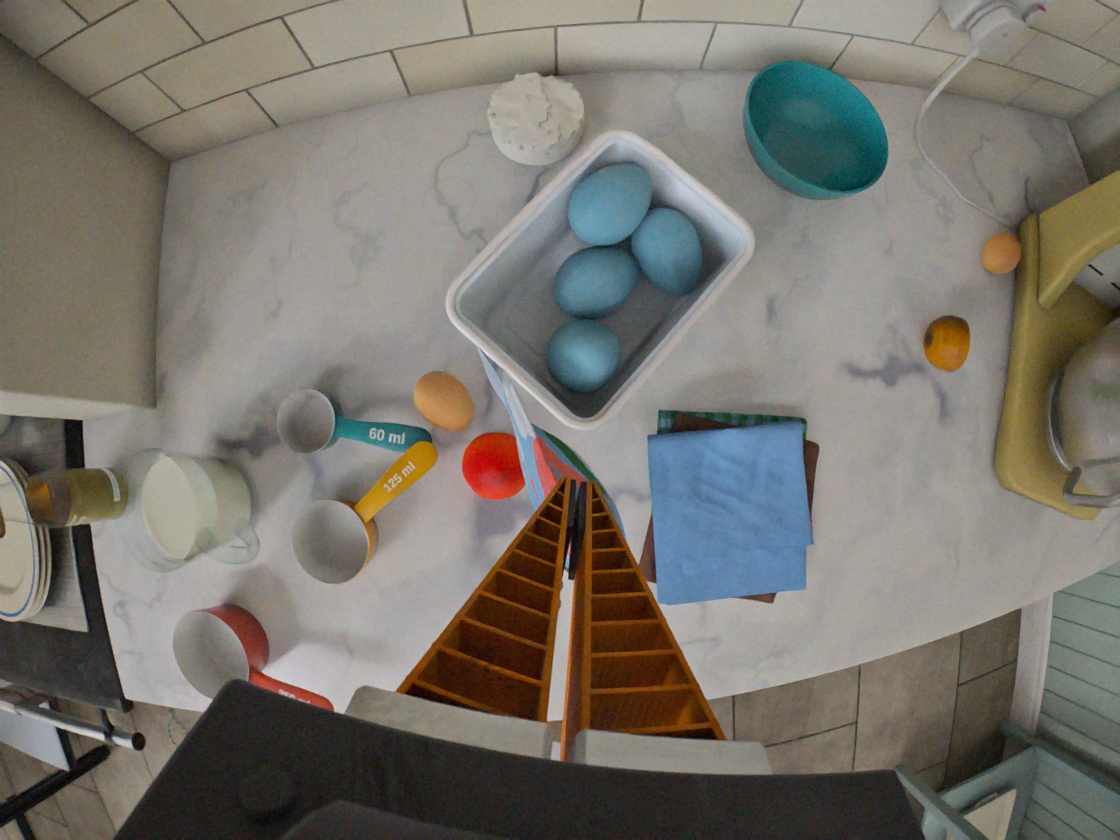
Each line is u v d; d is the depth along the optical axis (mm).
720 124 478
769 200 472
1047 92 424
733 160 476
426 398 422
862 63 447
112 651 455
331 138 484
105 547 460
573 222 407
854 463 455
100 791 1305
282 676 450
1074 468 357
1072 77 379
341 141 484
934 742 1283
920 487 452
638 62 465
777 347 463
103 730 455
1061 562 441
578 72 477
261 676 399
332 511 457
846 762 1290
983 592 442
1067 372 378
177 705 448
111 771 1312
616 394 389
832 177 462
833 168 464
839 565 449
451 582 454
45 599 449
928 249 467
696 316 384
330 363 469
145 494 392
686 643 447
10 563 427
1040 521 446
